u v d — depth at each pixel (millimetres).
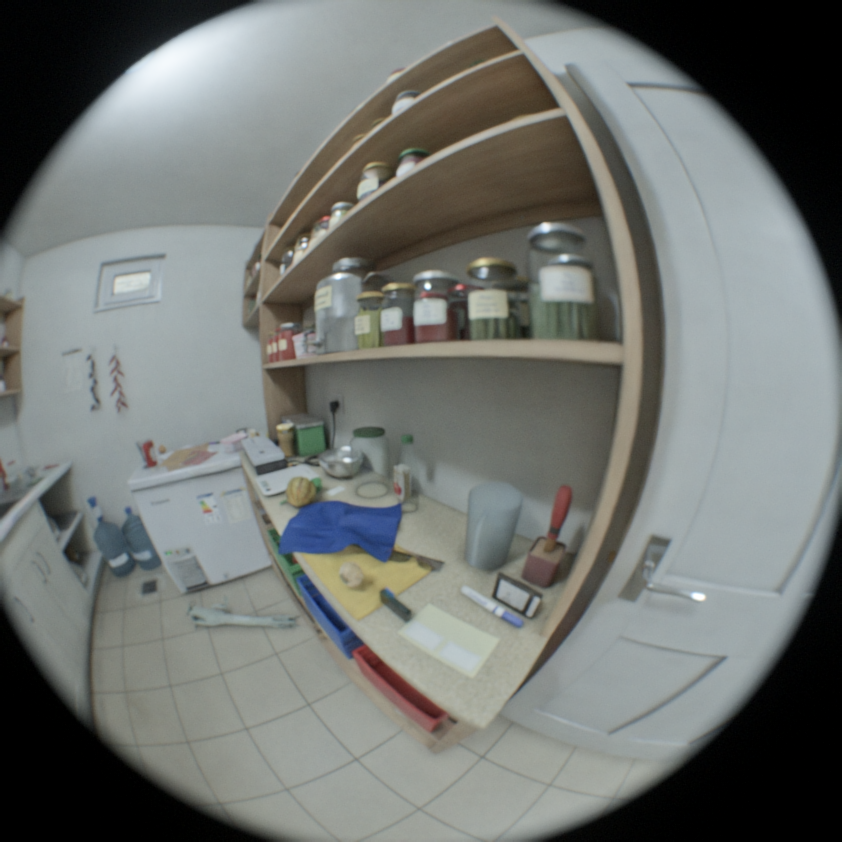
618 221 141
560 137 156
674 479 216
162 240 963
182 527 968
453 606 367
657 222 157
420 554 515
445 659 260
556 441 468
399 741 408
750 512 103
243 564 1240
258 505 1168
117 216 506
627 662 224
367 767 272
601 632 283
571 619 441
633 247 264
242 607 1015
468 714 163
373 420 922
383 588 378
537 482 510
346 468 863
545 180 272
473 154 245
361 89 401
